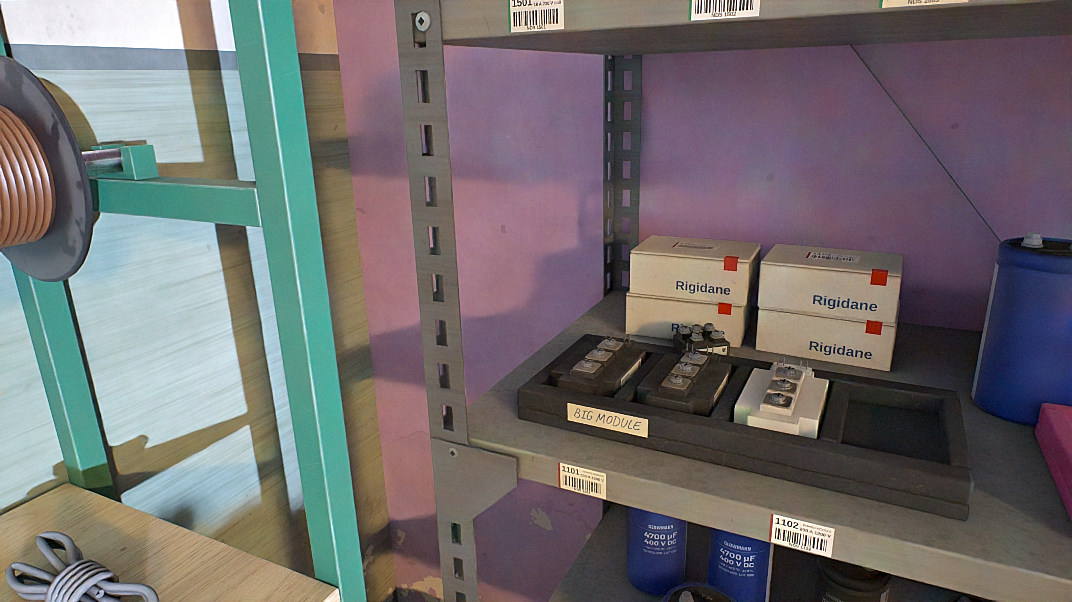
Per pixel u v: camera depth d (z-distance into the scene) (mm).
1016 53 693
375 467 1278
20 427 720
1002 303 552
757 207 851
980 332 760
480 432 573
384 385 1236
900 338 749
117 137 777
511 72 949
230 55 899
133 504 845
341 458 567
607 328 805
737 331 731
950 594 852
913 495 452
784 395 522
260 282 985
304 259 505
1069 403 543
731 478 497
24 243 506
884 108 759
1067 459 459
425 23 466
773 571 901
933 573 422
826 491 478
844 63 764
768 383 567
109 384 801
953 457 461
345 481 575
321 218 1081
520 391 583
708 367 601
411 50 481
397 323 1179
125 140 786
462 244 1070
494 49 951
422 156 502
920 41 704
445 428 571
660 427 528
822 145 798
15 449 718
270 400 1027
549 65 921
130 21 776
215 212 521
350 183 1131
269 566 612
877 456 465
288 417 1064
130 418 829
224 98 898
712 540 820
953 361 686
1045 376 538
